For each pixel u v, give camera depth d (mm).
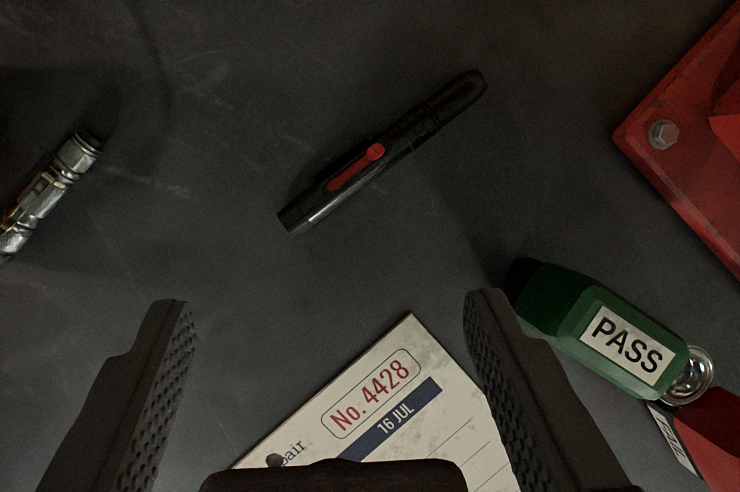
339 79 238
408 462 60
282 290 252
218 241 245
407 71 241
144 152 234
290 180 244
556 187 259
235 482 58
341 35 235
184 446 260
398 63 240
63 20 221
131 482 105
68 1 220
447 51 242
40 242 236
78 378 248
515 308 234
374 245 253
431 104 231
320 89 238
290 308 254
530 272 245
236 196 242
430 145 248
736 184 254
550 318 204
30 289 239
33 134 228
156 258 243
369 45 237
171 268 244
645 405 286
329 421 263
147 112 231
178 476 262
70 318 243
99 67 226
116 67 227
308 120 240
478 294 151
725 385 289
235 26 229
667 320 278
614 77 252
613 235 266
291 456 264
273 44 232
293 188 244
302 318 255
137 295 245
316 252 251
